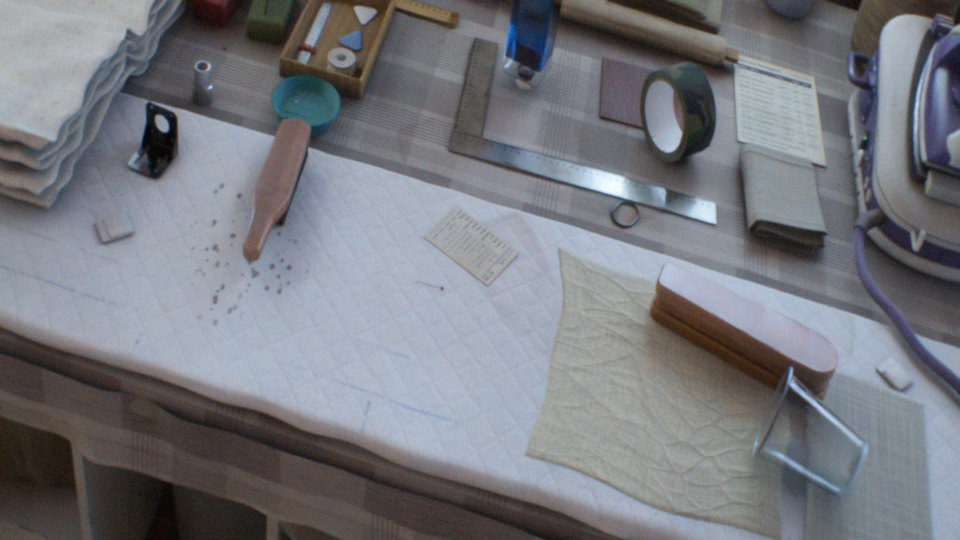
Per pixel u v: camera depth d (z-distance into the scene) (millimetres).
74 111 1377
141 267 1335
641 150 1670
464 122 1641
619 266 1466
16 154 1327
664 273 1393
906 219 1551
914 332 1509
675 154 1627
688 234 1564
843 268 1572
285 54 1637
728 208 1615
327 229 1425
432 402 1275
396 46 1741
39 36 1484
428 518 1251
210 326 1293
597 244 1486
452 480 1236
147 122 1465
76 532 1903
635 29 1834
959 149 1501
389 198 1482
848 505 1262
